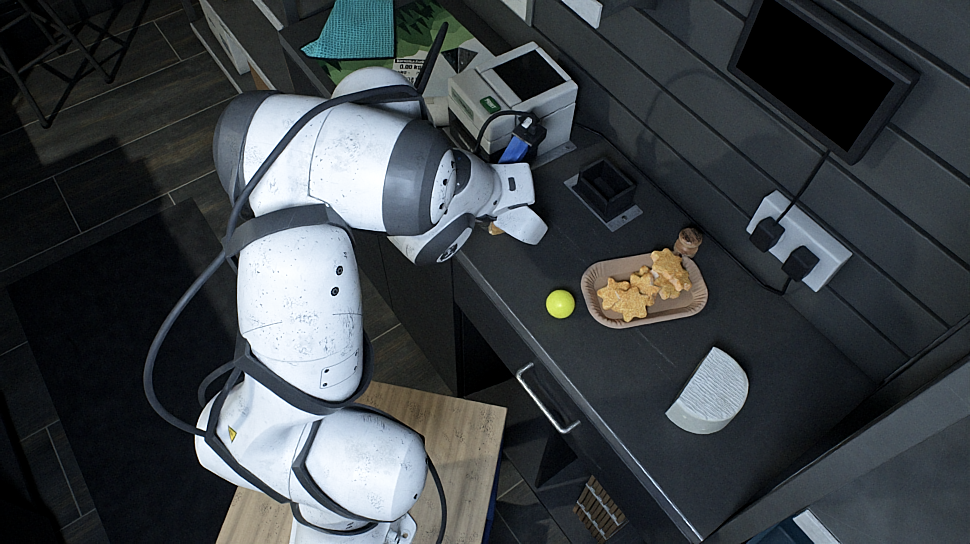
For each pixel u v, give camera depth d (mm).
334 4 1554
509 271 1194
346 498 691
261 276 548
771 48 880
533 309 1155
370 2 1567
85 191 2403
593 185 1289
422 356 2086
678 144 1196
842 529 734
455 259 1260
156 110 2614
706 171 1170
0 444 1805
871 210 930
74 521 1818
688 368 1102
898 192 882
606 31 1205
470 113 1217
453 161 604
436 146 578
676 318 1150
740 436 1043
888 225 920
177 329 2118
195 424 1959
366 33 1513
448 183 592
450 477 1064
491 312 1239
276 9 1589
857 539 728
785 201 1041
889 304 985
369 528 868
